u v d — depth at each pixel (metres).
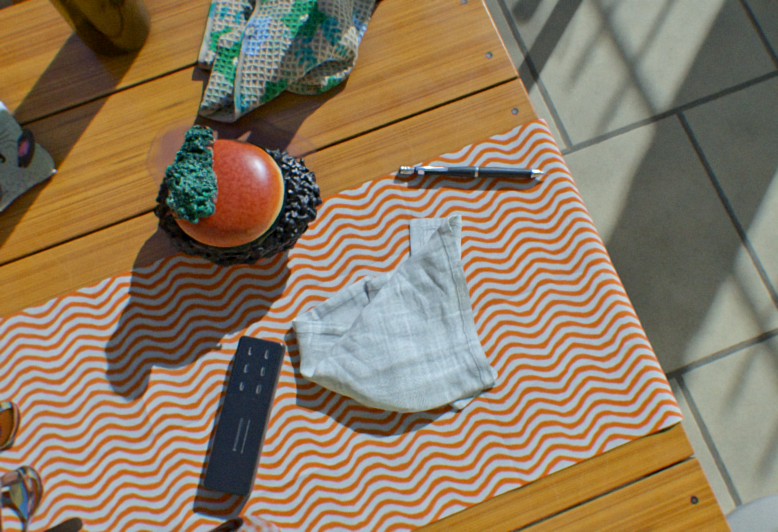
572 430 0.623
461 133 0.685
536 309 0.646
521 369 0.634
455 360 0.630
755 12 1.517
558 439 0.621
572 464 0.616
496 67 0.701
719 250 1.402
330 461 0.617
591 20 1.513
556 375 0.633
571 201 0.667
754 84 1.480
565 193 0.668
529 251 0.659
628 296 1.381
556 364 0.635
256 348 0.622
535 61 1.492
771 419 1.330
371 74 0.699
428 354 0.626
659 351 1.358
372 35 0.709
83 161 0.679
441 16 0.713
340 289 0.651
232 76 0.672
